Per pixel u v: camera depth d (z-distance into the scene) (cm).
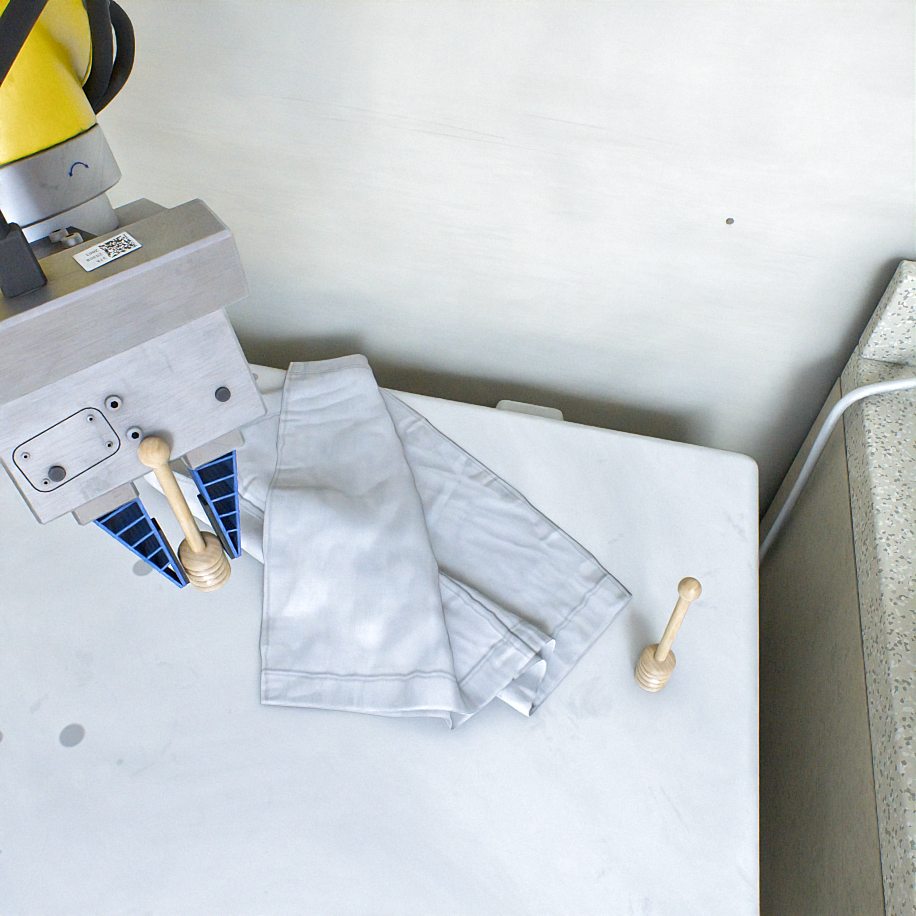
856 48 52.4
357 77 60.5
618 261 67.5
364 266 73.2
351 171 66.4
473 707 51.3
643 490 63.4
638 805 49.5
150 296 25.8
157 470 35.1
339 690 52.7
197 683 52.9
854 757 52.7
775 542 78.9
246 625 55.5
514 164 63.1
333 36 58.6
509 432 66.3
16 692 52.1
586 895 46.4
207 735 51.0
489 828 48.4
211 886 46.0
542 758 50.9
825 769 56.9
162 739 50.7
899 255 62.2
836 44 52.5
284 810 48.5
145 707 51.9
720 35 53.5
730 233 63.7
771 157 58.7
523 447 65.5
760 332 69.9
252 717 51.8
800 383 73.0
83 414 33.6
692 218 63.4
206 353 35.2
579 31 55.0
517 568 58.6
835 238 62.2
